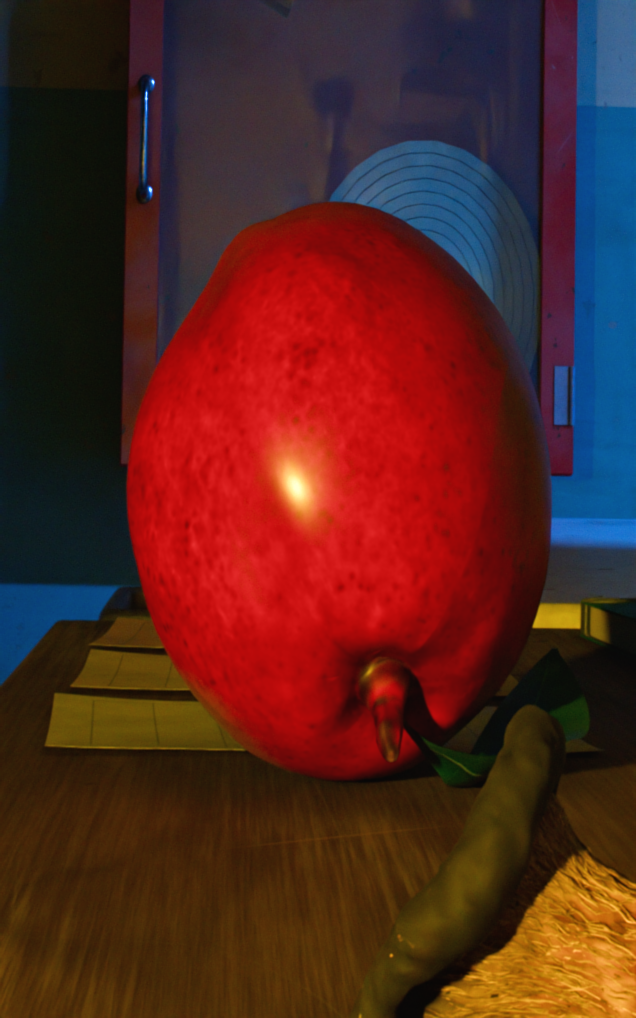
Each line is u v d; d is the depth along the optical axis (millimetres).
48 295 3317
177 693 756
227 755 623
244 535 542
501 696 769
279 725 550
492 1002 315
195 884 452
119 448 3313
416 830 517
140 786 568
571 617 1095
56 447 3306
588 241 3382
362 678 550
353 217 592
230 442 546
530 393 588
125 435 3107
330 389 542
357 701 553
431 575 541
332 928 417
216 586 546
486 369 567
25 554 3295
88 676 788
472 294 587
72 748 629
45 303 3316
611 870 320
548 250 3165
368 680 549
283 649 543
